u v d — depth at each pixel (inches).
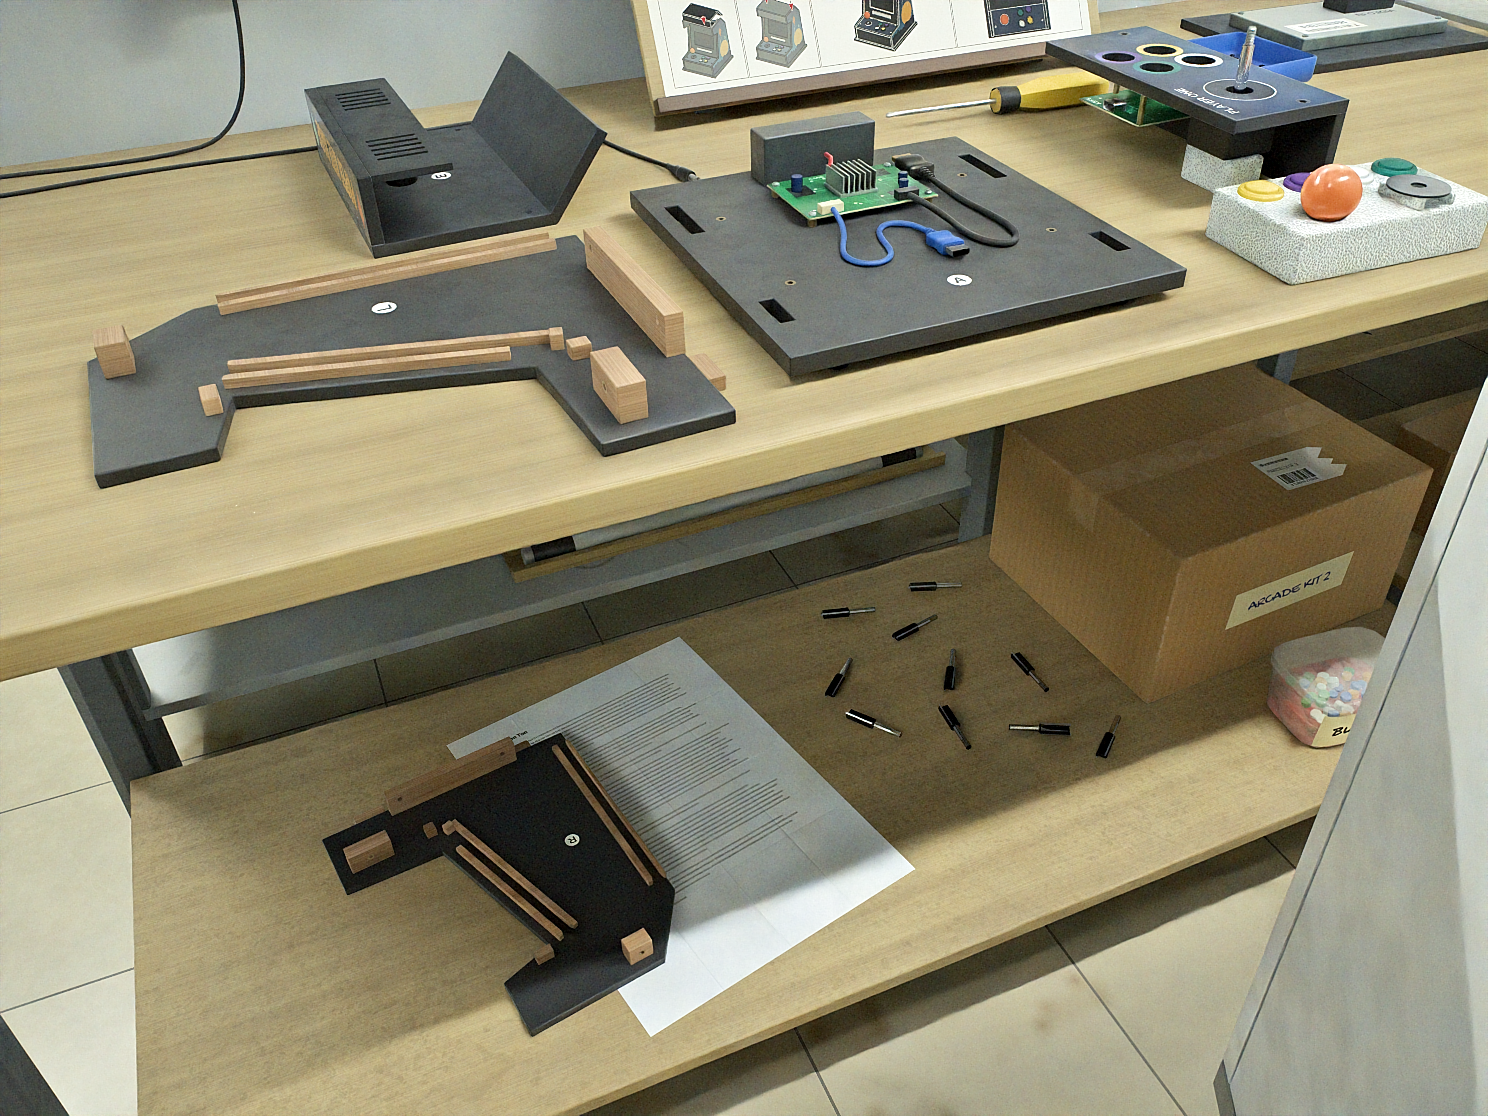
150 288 30.83
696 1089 46.53
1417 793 28.06
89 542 22.11
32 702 64.35
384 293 29.50
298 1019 41.38
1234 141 33.37
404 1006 41.69
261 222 34.21
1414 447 61.99
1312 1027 33.71
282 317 28.55
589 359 26.60
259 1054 40.38
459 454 24.26
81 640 20.70
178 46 38.66
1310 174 29.55
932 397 25.70
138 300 30.27
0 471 24.08
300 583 21.78
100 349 25.89
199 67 39.22
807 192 32.29
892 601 58.57
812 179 33.05
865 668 54.83
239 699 64.23
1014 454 56.40
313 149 38.91
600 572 62.12
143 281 31.18
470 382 26.42
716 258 29.72
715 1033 40.67
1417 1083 27.36
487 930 44.08
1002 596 58.71
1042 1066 47.00
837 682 53.68
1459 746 26.20
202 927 44.42
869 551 73.50
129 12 37.65
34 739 62.16
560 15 42.74
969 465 68.24
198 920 44.67
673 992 41.91
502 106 38.03
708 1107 45.95
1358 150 37.15
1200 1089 46.14
